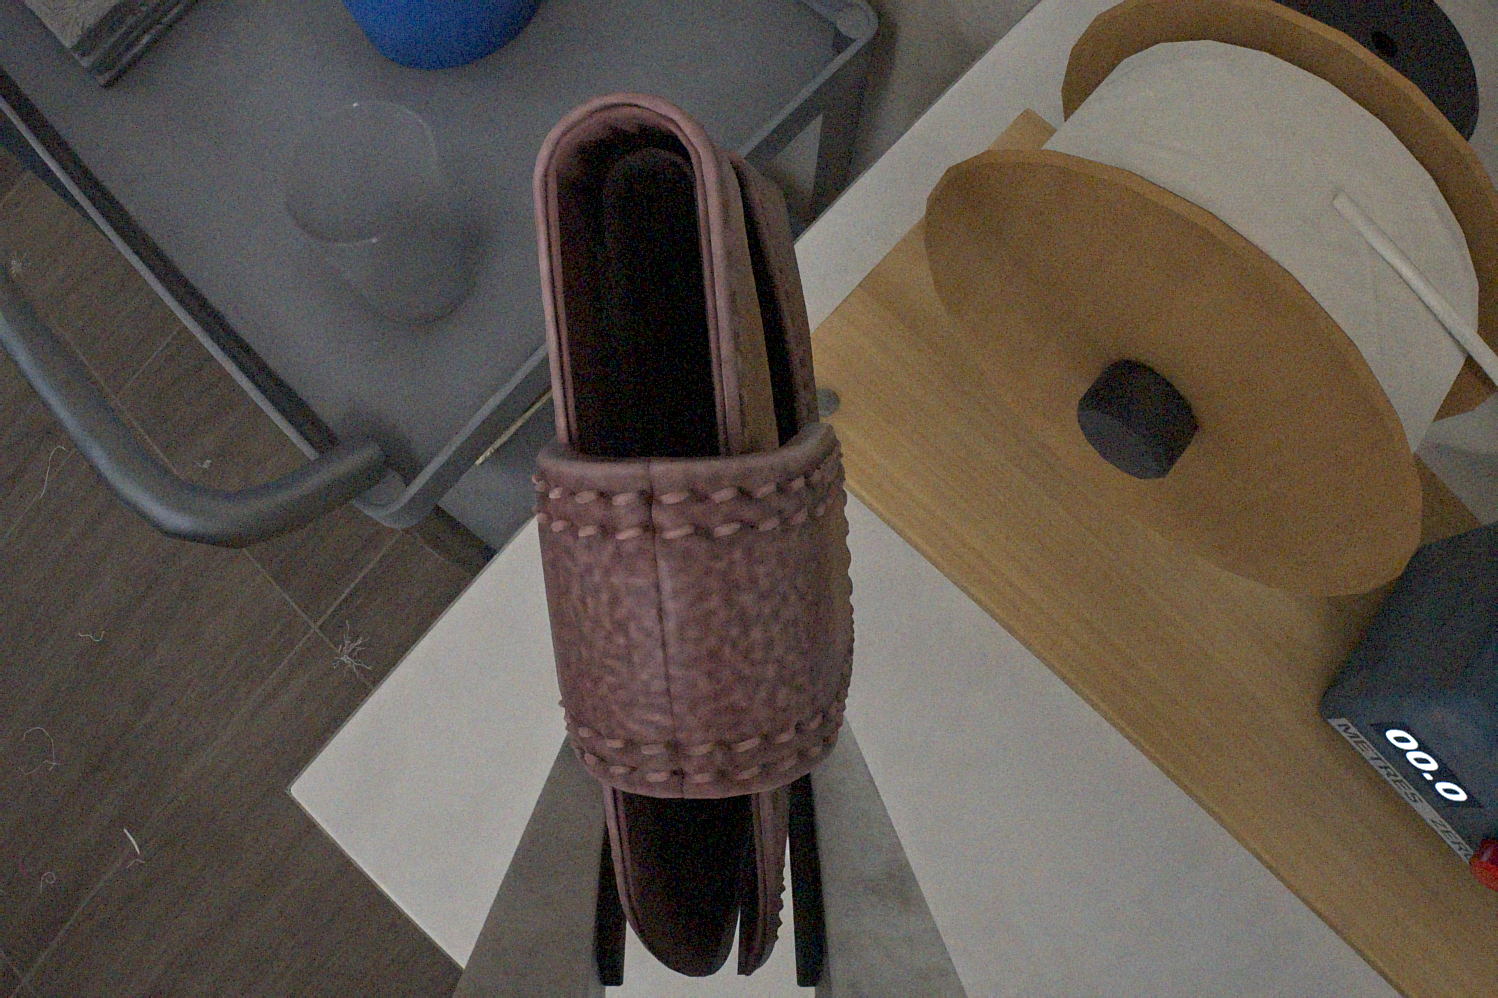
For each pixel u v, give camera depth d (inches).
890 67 26.51
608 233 3.63
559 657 3.20
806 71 22.69
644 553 2.88
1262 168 8.30
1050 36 16.71
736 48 22.82
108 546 51.25
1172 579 14.47
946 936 14.03
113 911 47.57
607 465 2.90
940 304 15.26
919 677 14.72
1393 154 8.30
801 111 21.98
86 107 22.95
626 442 3.79
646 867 3.84
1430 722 11.40
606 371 3.77
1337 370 7.74
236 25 23.26
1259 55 8.84
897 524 14.69
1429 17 11.97
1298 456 9.08
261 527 17.95
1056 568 14.52
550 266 3.20
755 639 2.98
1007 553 14.57
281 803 48.75
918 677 14.72
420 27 20.85
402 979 47.13
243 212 22.21
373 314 21.68
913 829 14.32
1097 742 14.51
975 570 14.52
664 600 2.90
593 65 22.77
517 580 15.03
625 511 2.87
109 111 22.89
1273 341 8.14
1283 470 9.46
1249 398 9.03
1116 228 8.64
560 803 4.21
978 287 11.33
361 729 14.63
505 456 33.65
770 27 22.93
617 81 22.68
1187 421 9.89
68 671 49.98
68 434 17.36
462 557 25.33
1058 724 14.57
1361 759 13.92
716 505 2.88
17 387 53.06
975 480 14.76
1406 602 13.44
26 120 22.79
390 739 14.61
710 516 2.87
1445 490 14.68
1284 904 13.99
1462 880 13.51
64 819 48.47
